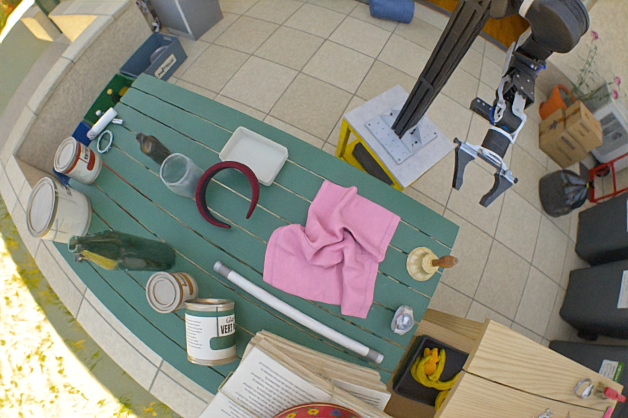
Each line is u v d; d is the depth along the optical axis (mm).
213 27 1680
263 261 575
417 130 865
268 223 594
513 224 1325
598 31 717
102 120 633
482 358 400
